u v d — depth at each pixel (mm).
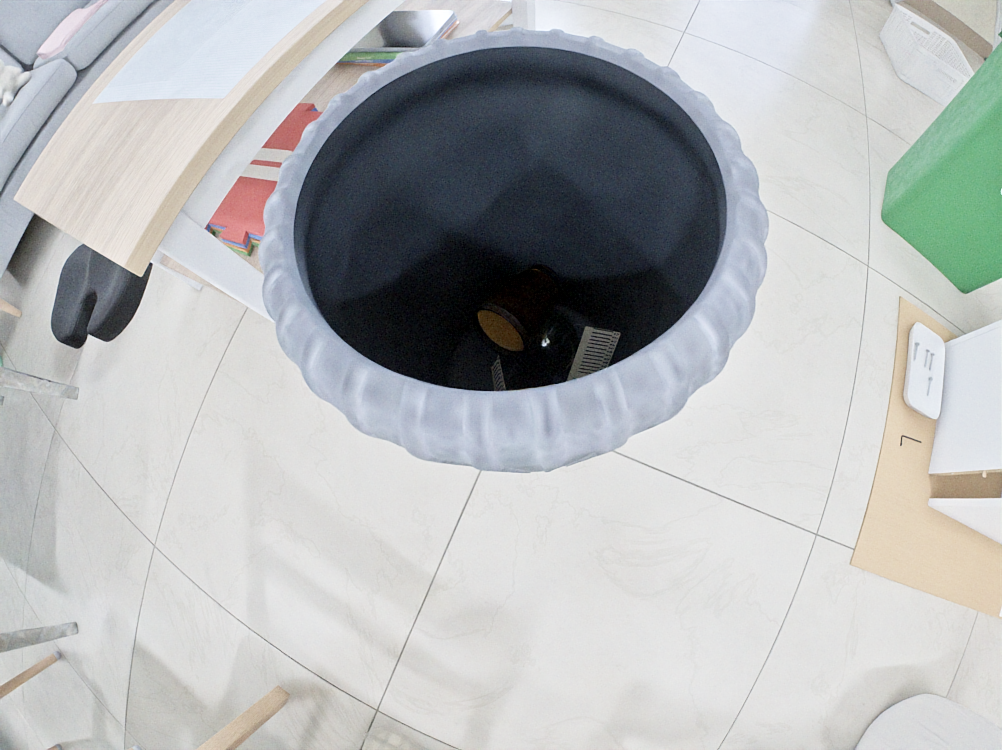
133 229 243
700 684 561
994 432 466
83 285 710
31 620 562
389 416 163
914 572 571
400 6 724
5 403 701
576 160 335
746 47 853
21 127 493
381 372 161
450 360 644
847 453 630
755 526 612
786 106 800
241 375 685
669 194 289
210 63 289
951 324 676
